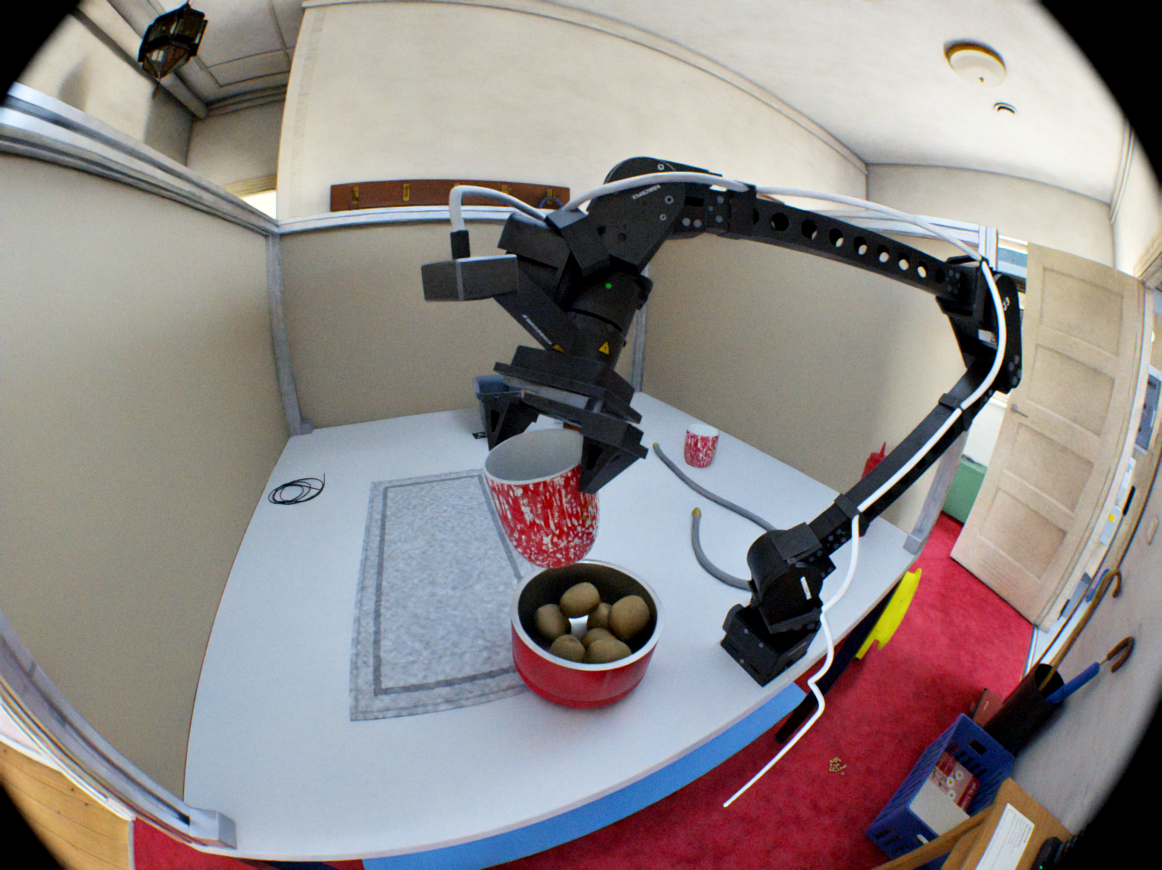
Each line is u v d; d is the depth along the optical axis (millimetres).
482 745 342
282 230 864
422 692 394
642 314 1468
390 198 1253
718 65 1490
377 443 1070
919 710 888
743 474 941
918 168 1815
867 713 967
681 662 450
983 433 1896
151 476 338
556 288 283
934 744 697
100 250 197
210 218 486
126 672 188
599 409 260
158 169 240
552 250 274
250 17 625
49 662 84
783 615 373
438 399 1313
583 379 269
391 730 343
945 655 1076
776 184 1963
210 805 179
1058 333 846
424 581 576
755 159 1834
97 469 224
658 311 1416
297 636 441
